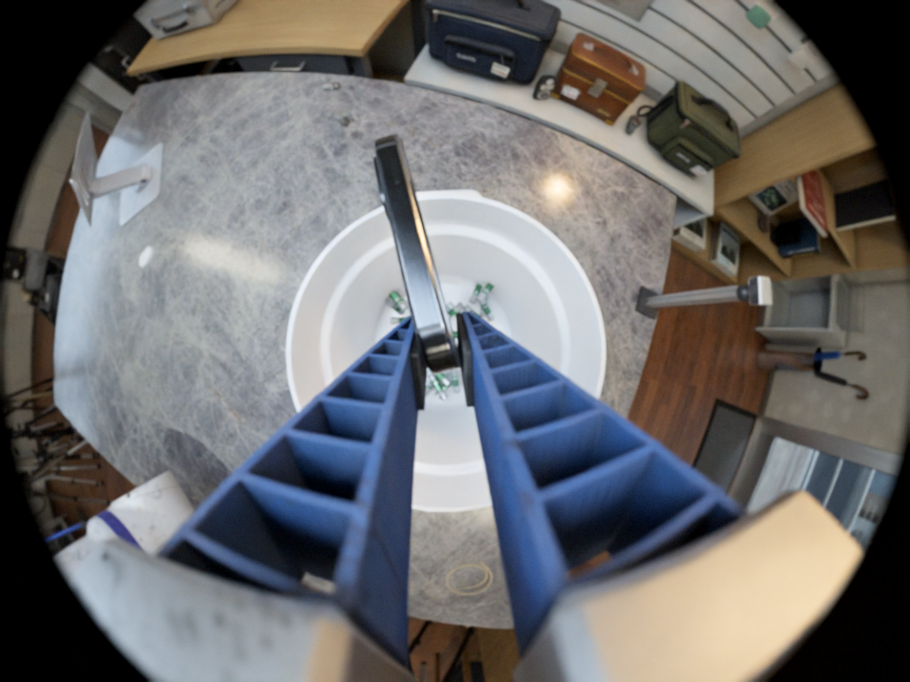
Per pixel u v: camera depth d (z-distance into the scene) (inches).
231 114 20.22
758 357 58.29
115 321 19.94
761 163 24.73
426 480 12.84
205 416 21.26
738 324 57.99
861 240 20.42
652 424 56.73
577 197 22.82
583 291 11.18
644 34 21.38
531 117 31.44
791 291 54.43
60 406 18.92
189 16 14.80
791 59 10.47
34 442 39.00
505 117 22.17
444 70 29.83
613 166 22.96
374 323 20.53
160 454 20.87
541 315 15.56
